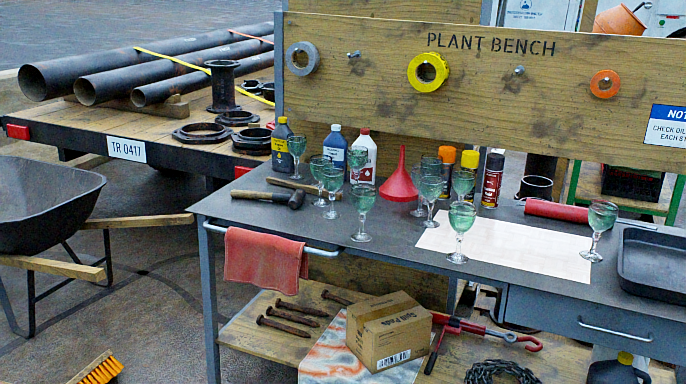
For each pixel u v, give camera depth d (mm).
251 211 2109
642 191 3935
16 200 3192
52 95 3545
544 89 2092
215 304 2285
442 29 2158
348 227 2012
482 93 2180
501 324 2764
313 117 2489
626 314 1645
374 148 2310
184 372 2588
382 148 2621
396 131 2364
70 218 2825
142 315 2973
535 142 2167
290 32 2397
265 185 2344
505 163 5309
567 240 1970
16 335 2802
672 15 7920
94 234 3776
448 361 2246
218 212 2093
